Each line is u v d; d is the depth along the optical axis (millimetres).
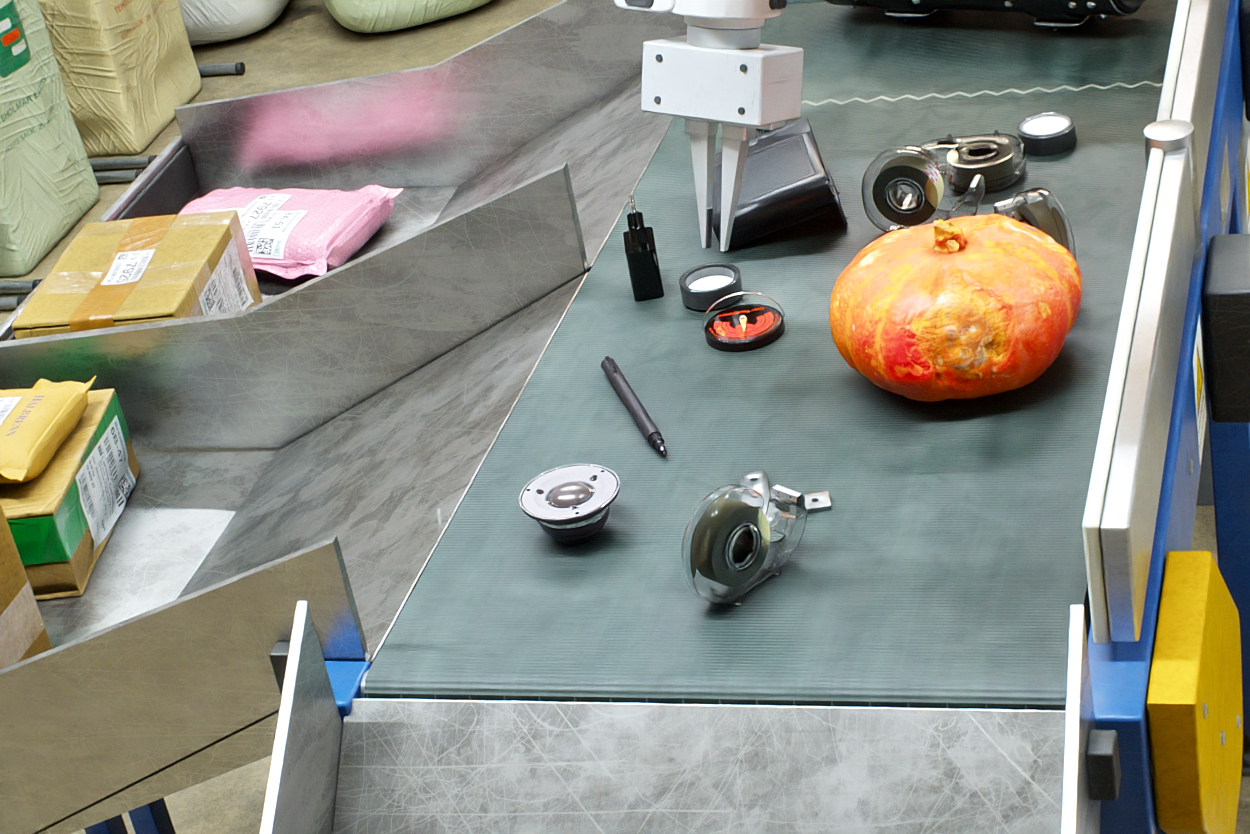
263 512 2165
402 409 2146
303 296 2216
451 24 4993
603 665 1614
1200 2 2134
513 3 5035
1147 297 1710
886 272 1803
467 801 1598
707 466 1804
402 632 1687
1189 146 1900
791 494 1664
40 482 2150
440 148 2742
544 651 1639
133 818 2662
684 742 1567
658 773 1566
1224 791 1680
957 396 1791
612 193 2287
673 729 1571
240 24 5056
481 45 2662
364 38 5010
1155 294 1712
